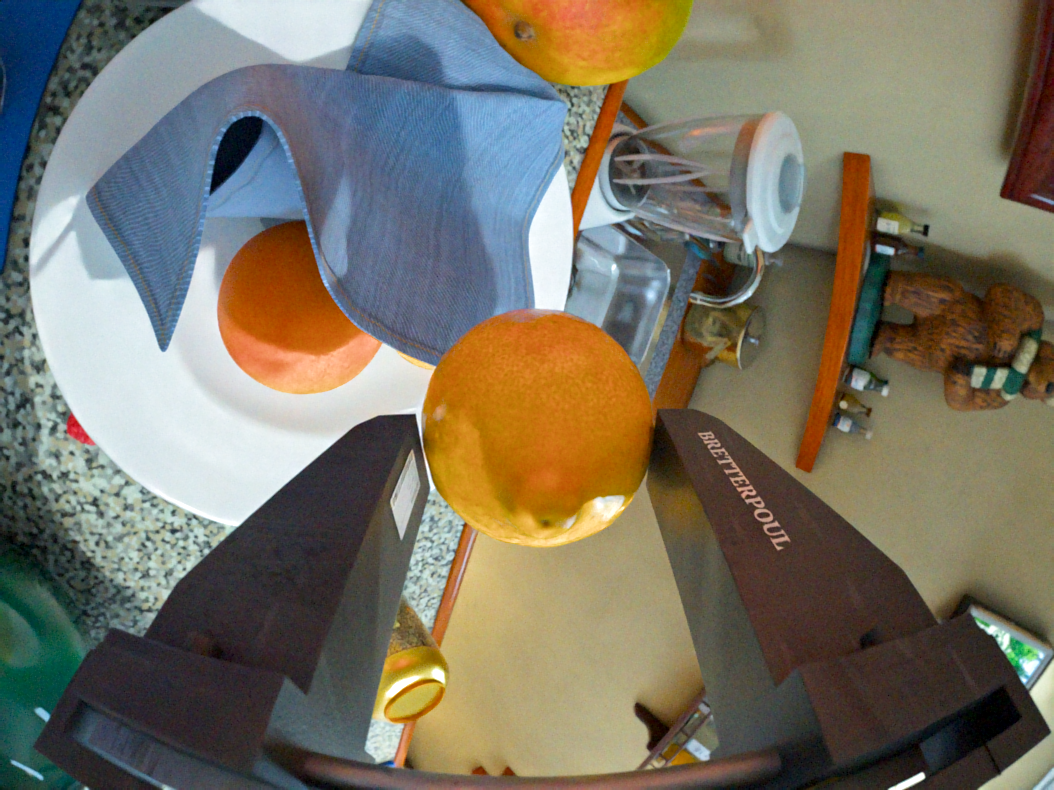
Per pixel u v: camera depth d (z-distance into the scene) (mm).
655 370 986
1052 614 416
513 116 181
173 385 153
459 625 1849
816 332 923
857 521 807
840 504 843
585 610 1352
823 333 910
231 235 165
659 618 1153
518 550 1613
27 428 123
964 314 520
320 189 116
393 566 82
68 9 69
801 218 797
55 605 113
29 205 97
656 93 570
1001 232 403
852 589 53
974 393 557
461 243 192
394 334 157
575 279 923
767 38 347
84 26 79
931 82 265
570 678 1356
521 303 209
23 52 64
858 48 287
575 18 147
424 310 170
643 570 1217
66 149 82
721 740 53
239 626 50
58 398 133
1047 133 165
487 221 211
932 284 568
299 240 137
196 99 90
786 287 985
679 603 1115
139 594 184
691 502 79
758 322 926
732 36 371
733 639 56
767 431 1000
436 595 363
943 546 647
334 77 141
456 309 180
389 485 83
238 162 125
